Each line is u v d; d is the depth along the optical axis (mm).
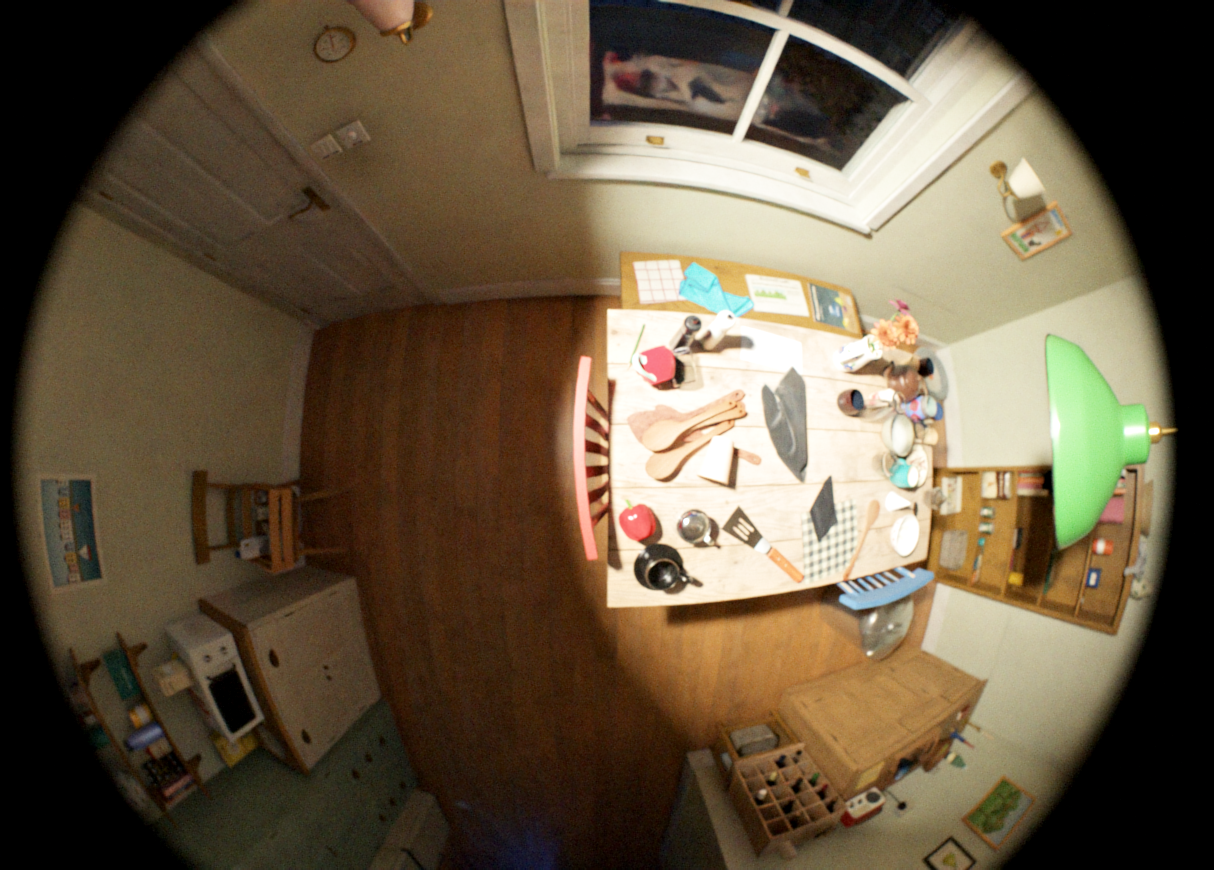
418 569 1616
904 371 794
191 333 707
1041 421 720
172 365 626
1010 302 706
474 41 295
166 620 479
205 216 414
